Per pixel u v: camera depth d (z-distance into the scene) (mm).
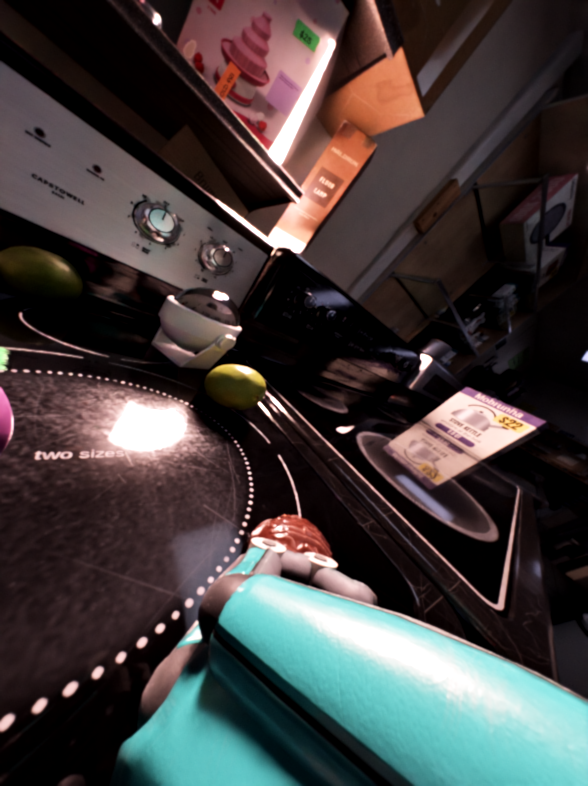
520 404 5643
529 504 518
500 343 3199
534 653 150
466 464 597
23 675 63
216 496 146
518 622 169
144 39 378
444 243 1362
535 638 162
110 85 581
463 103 972
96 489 116
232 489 157
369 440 398
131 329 344
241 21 453
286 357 603
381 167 1019
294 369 638
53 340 220
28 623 71
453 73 578
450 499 327
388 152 989
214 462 173
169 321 270
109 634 77
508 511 403
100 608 81
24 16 497
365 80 607
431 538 216
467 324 1784
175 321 267
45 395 155
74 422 146
